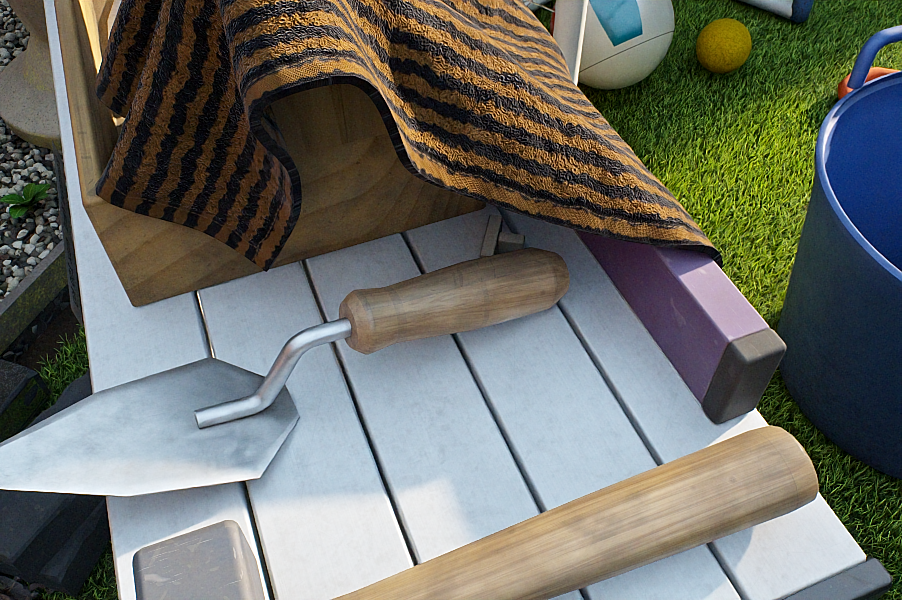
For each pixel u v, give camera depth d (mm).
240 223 373
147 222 378
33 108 1177
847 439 884
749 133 1296
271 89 273
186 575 284
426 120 337
